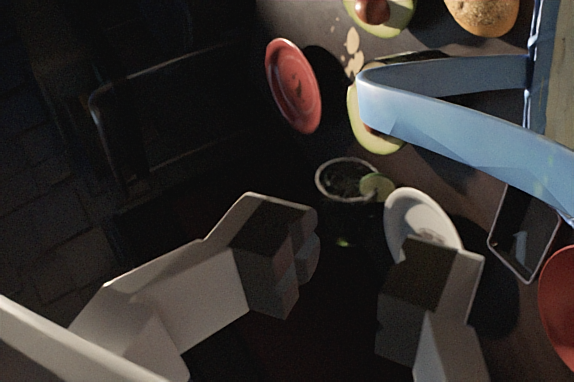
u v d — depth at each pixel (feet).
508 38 0.904
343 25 1.485
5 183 4.409
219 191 3.930
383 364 3.760
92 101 2.841
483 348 1.763
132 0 5.097
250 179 3.975
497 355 1.690
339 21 1.489
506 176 0.389
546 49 0.564
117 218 3.918
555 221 1.080
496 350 1.682
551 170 0.334
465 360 0.198
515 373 1.622
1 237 4.317
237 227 0.275
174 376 0.281
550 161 0.330
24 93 4.680
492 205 1.338
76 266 4.317
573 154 0.303
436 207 1.480
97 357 0.204
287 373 3.687
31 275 4.227
